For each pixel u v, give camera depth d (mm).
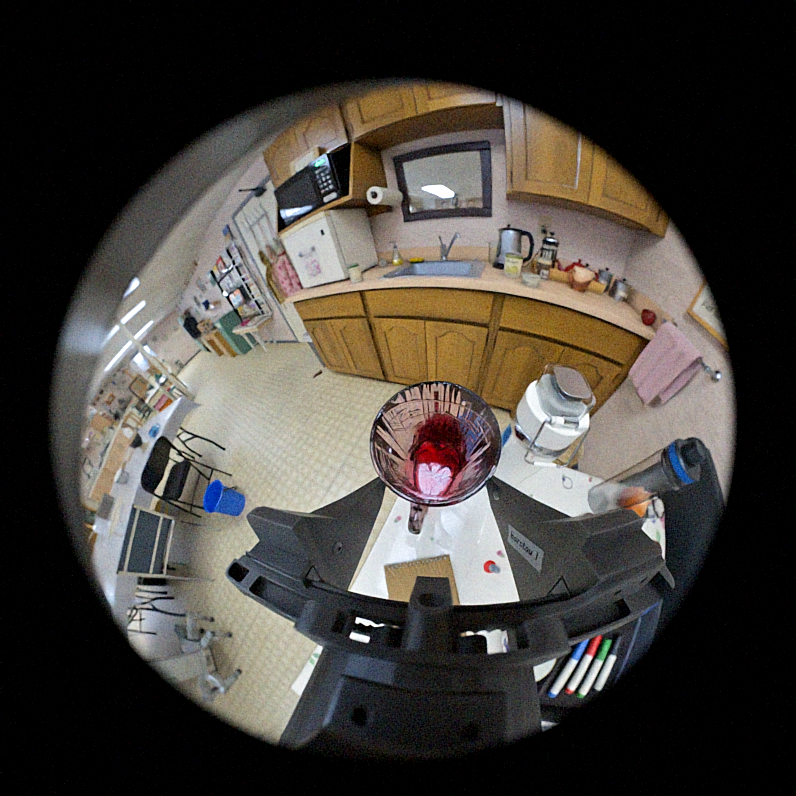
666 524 161
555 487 308
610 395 648
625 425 512
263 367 2497
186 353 5392
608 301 456
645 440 372
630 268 363
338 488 1169
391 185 675
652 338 309
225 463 1494
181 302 3385
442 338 981
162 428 881
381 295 904
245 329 2415
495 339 820
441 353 1071
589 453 771
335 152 402
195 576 819
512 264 589
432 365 1174
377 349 1307
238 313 2602
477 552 281
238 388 2327
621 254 370
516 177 312
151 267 873
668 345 223
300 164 435
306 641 602
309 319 1327
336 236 774
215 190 563
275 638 599
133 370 3352
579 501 274
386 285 820
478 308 738
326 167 430
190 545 994
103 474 817
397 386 1627
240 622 639
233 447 1601
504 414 1258
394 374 1433
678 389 209
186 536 1049
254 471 1371
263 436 1595
